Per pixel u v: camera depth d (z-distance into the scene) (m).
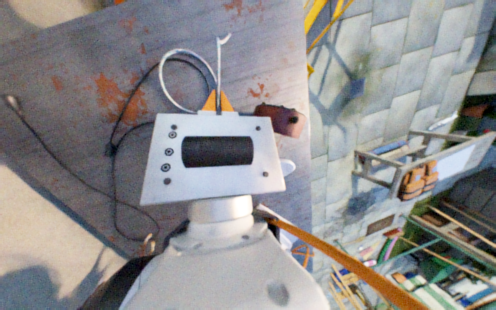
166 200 0.084
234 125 0.118
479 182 1.771
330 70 0.952
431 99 1.202
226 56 0.207
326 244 0.065
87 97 0.200
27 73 0.177
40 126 0.206
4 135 0.202
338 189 1.519
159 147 0.097
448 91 1.195
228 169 0.101
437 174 0.872
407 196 0.928
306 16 0.796
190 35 0.189
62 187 0.253
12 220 0.217
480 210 1.755
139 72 0.198
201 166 0.095
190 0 0.174
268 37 0.205
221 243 0.065
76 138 0.221
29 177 0.252
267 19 0.195
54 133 0.213
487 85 1.109
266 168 0.107
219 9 0.182
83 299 0.268
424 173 0.897
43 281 0.227
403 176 0.908
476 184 1.762
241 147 0.095
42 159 0.226
